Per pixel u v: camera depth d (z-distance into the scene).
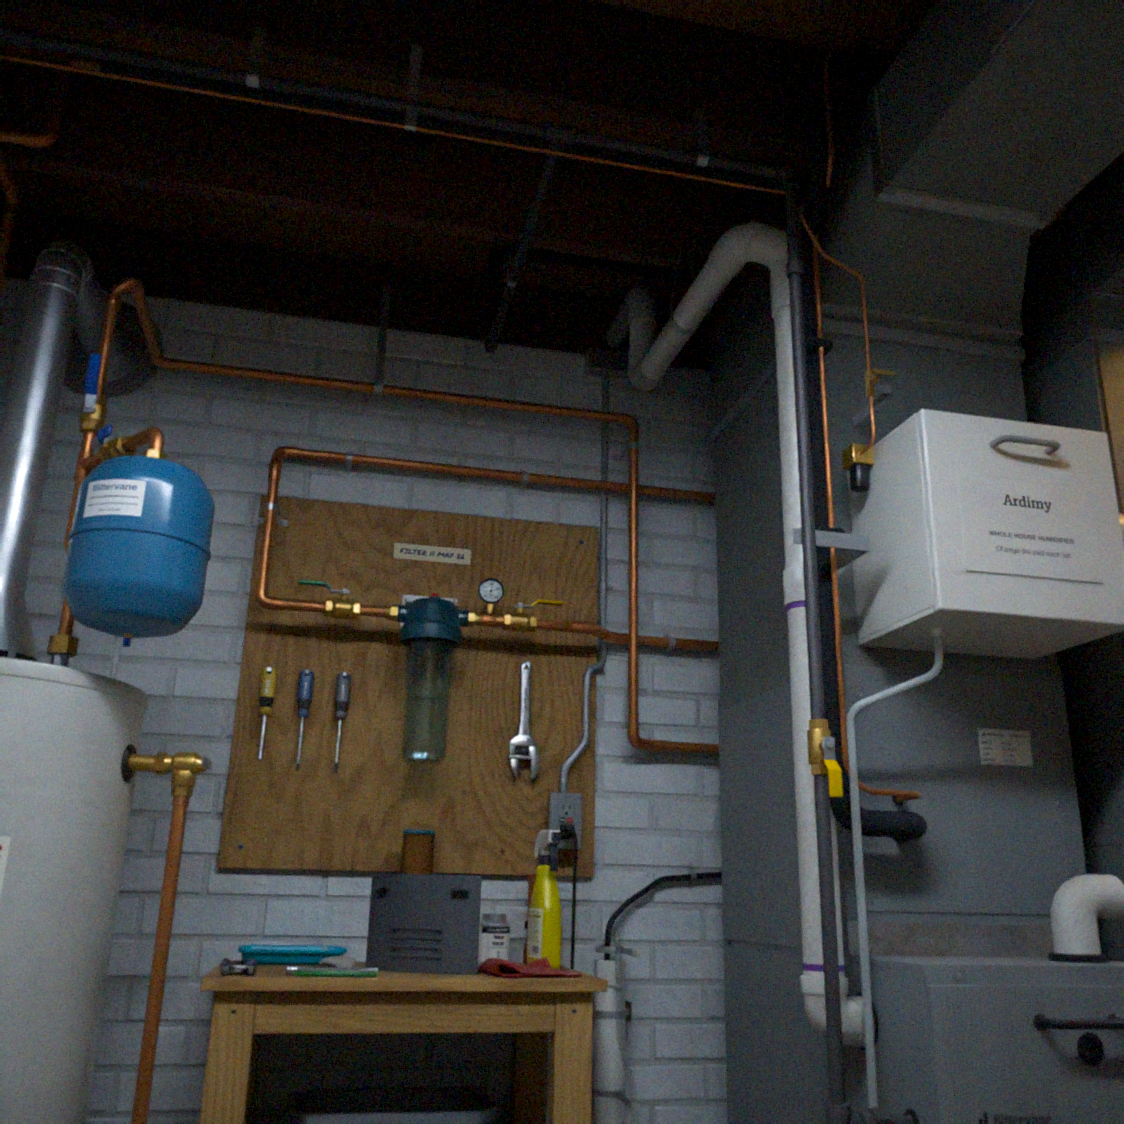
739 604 2.194
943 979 1.420
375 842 2.119
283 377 2.301
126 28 1.686
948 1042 1.386
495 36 1.825
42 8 1.651
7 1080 1.392
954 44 1.518
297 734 2.146
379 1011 1.674
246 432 2.335
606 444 2.502
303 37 1.734
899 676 1.778
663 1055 2.143
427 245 2.634
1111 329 1.973
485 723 2.241
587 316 2.806
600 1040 2.047
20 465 1.768
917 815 1.630
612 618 2.398
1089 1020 1.403
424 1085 2.028
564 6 1.879
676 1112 2.117
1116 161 2.083
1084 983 1.465
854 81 1.986
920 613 1.600
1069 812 1.776
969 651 1.805
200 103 2.116
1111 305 1.994
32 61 1.574
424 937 1.810
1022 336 2.156
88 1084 1.559
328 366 2.421
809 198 1.817
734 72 1.925
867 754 1.720
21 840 1.457
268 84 1.653
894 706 1.757
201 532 1.601
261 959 1.905
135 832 2.043
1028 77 1.454
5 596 1.701
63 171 2.028
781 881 1.871
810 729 1.539
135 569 1.507
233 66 2.072
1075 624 1.616
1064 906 1.587
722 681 2.250
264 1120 1.950
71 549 1.541
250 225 2.570
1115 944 1.761
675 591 2.453
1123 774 1.777
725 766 2.180
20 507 1.752
